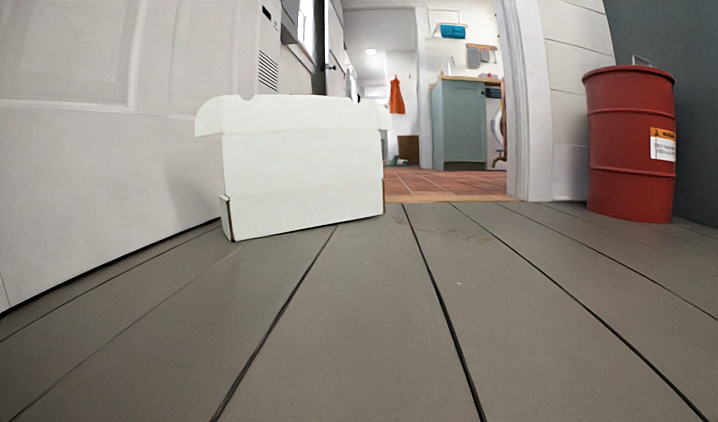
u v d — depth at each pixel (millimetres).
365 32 3991
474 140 2609
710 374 72
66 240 254
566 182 803
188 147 545
